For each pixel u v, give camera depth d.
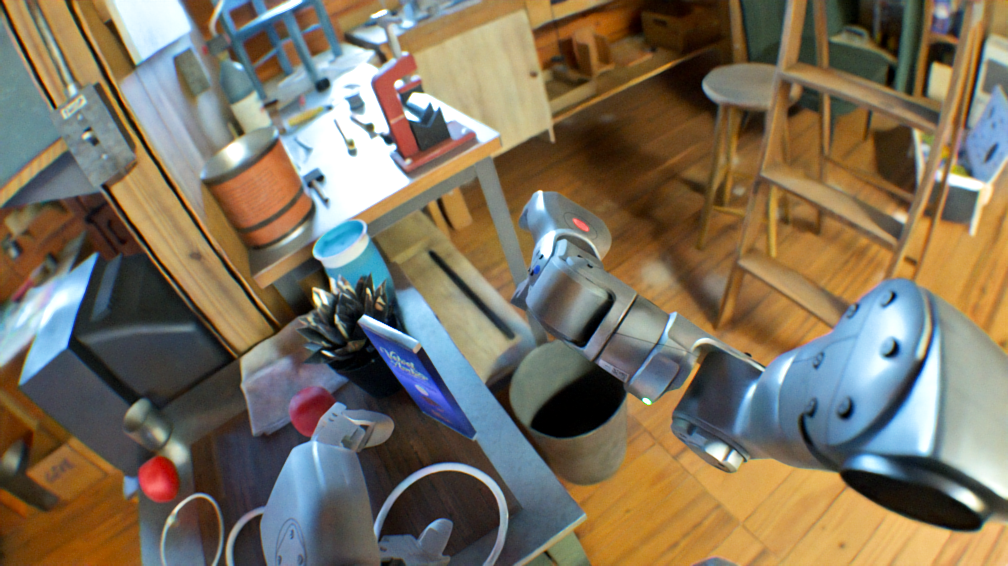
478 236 2.101
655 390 0.312
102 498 1.447
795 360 0.207
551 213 0.443
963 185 1.335
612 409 1.270
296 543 0.194
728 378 0.296
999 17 1.486
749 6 1.720
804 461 0.194
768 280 1.222
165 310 0.738
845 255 1.521
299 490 0.212
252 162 0.681
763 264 1.267
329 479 0.216
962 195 1.351
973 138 1.466
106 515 1.380
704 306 1.537
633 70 2.417
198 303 0.649
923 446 0.095
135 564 1.207
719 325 1.439
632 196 2.051
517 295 0.484
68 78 0.390
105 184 0.493
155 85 0.633
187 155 0.675
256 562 0.443
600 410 1.318
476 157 0.858
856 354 0.139
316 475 0.215
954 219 1.401
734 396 0.287
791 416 0.192
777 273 1.231
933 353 0.110
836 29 2.176
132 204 0.528
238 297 0.685
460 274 1.547
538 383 1.202
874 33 2.112
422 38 1.654
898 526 0.863
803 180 1.093
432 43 1.685
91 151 0.430
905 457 0.103
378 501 0.481
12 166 0.465
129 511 1.385
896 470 0.106
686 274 1.658
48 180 0.499
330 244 0.635
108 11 0.446
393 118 0.796
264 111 1.082
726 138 2.219
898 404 0.114
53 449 1.517
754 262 1.281
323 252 0.625
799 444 0.189
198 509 0.506
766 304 1.474
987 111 1.372
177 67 0.873
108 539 1.293
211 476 0.543
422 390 0.481
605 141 2.438
